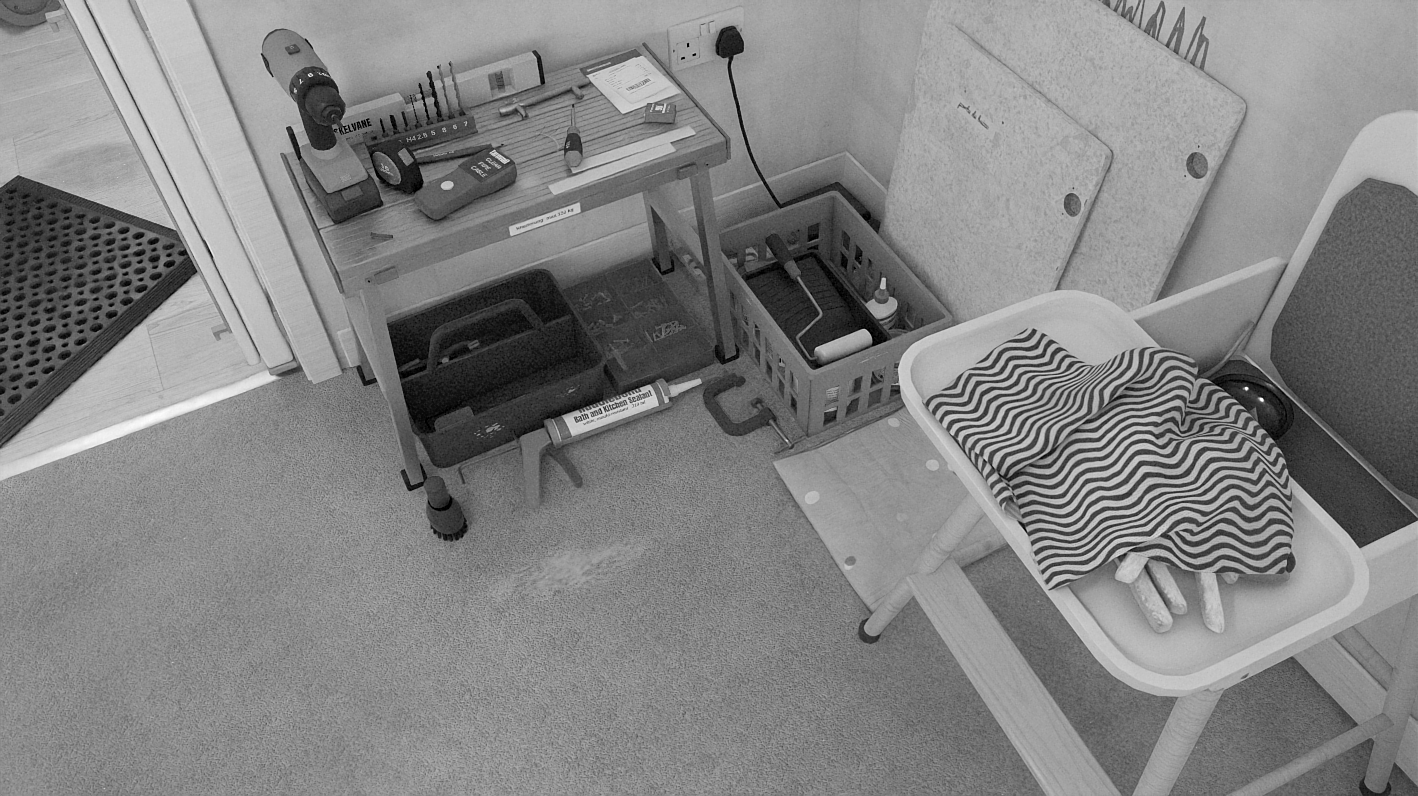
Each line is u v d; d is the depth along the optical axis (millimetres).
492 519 1838
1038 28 1601
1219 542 921
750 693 1626
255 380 2051
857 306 1937
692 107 1733
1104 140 1552
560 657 1672
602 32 1839
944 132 1823
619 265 2211
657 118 1695
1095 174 1559
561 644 1686
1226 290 1209
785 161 2245
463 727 1603
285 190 1763
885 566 1740
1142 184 1514
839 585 1740
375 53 1678
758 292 1973
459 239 1566
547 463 1911
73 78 2722
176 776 1567
